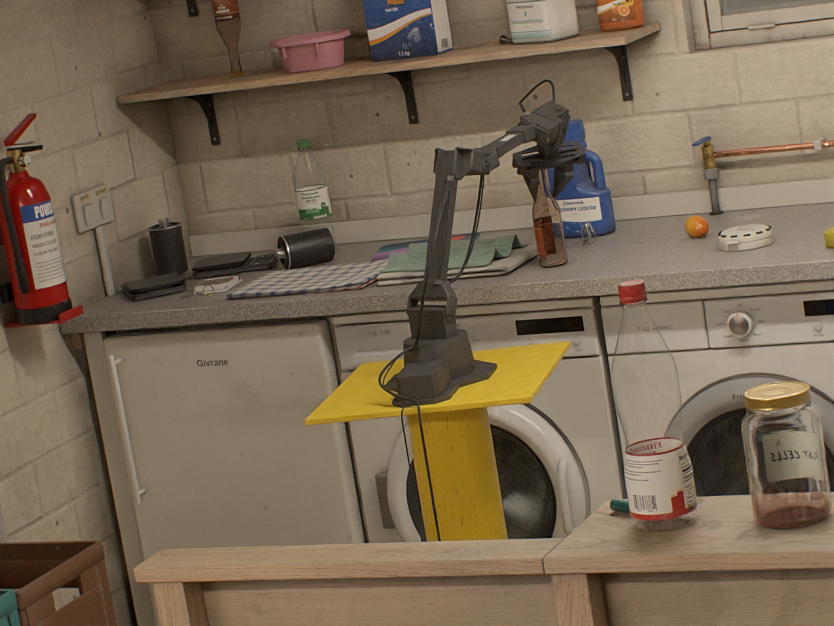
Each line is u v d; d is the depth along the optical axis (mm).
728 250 5020
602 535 2888
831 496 2894
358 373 4911
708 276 4879
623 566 2800
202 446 5481
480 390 4596
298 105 5873
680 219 5480
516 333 5135
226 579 3021
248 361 5381
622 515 2955
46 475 5448
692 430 4984
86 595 4826
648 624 2865
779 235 5104
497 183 5714
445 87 5709
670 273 4910
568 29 5394
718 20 5462
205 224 6053
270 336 5344
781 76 5383
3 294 5324
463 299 5106
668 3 5446
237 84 5651
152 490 5562
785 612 2793
